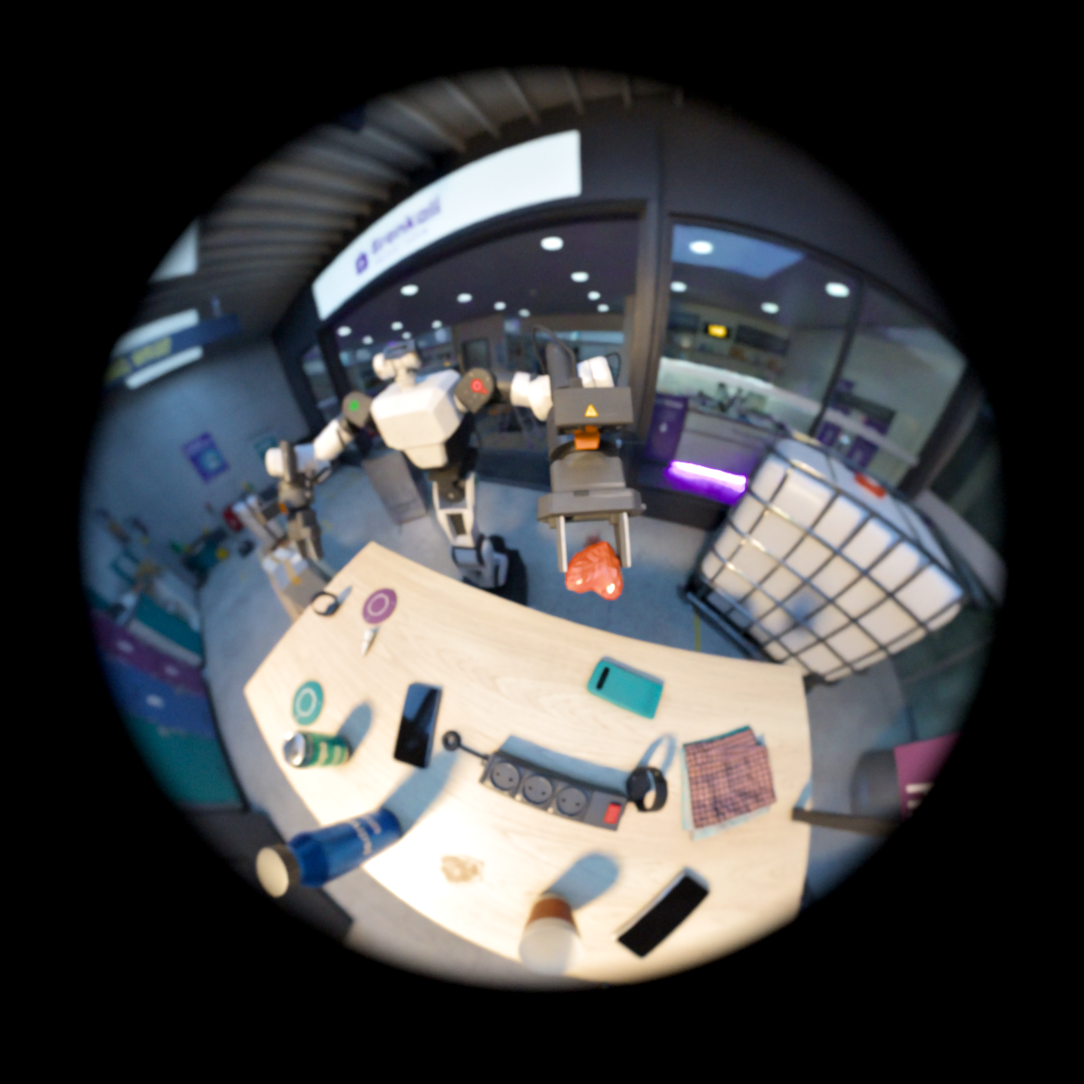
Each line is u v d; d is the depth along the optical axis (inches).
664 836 5.50
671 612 53.67
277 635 44.01
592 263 67.57
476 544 38.59
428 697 12.54
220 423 65.02
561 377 8.58
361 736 9.82
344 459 142.16
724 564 40.79
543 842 6.09
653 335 43.56
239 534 86.85
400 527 84.11
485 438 156.03
